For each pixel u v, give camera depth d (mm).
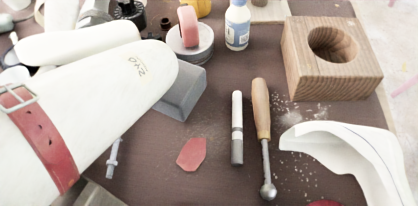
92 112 253
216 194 390
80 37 463
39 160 200
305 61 434
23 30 623
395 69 1614
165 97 429
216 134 447
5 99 194
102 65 291
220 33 585
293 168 409
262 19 590
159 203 385
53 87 236
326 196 382
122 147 437
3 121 187
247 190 393
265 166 395
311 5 638
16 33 618
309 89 447
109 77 284
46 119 207
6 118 190
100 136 267
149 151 432
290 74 477
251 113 468
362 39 462
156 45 379
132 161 422
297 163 414
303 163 413
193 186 398
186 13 465
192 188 397
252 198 386
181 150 429
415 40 1765
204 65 534
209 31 532
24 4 670
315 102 477
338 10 626
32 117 199
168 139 444
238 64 533
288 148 420
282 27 593
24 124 192
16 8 665
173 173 411
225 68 527
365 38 464
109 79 283
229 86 503
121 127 302
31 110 202
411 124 1386
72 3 561
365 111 463
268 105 449
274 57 541
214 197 388
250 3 625
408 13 1940
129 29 484
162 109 455
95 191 267
